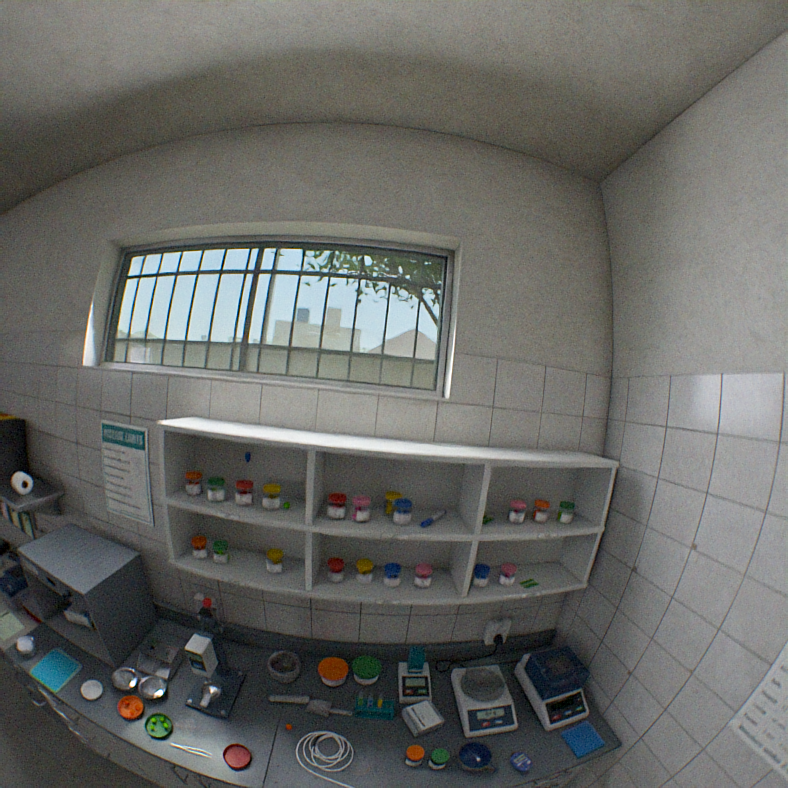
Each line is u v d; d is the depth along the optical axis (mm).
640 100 480
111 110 487
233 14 306
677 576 566
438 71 615
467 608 1022
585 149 827
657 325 789
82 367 838
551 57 458
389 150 920
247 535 926
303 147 889
